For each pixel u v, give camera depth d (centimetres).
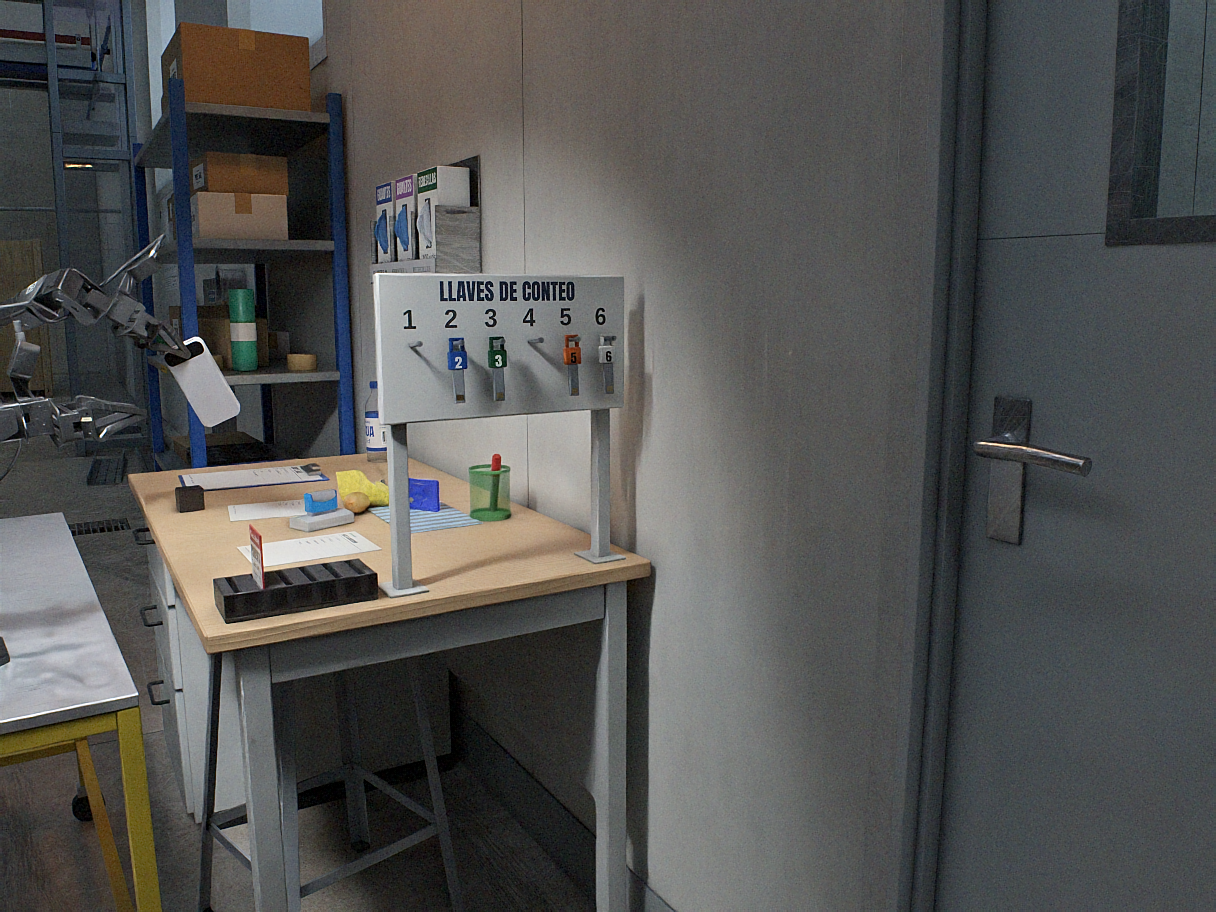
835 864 123.9
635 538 160.6
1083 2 90.0
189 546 162.8
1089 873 97.2
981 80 100.0
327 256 314.3
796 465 124.3
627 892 172.2
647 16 144.6
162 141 309.3
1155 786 90.4
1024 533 101.2
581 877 188.0
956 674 110.6
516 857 200.4
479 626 141.6
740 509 135.3
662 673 156.8
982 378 104.2
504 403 140.4
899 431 108.4
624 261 156.3
